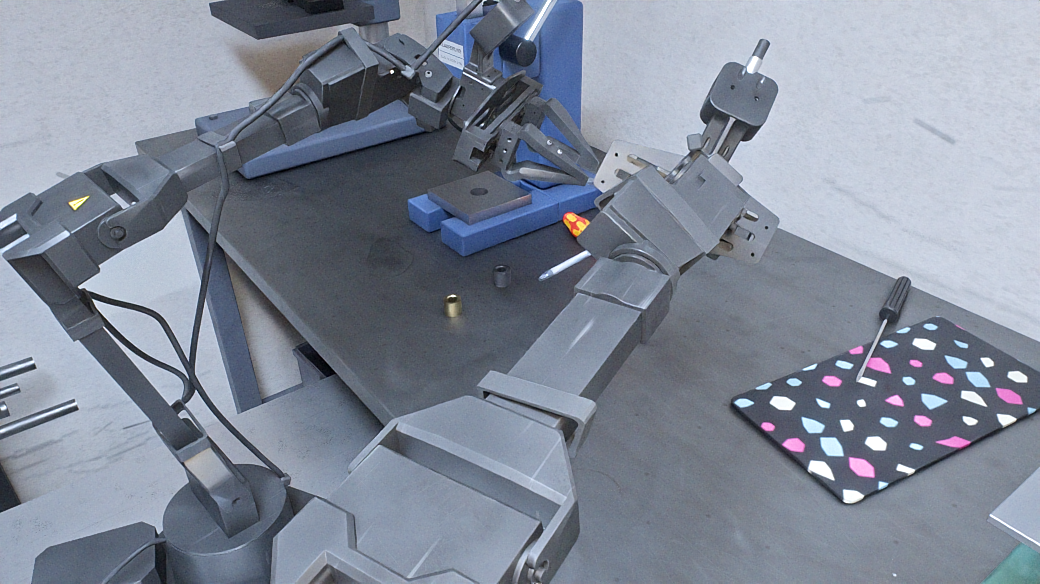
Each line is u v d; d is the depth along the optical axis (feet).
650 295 1.447
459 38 3.282
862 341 2.981
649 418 2.636
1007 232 2.959
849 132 3.345
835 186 3.488
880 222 3.370
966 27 2.833
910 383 2.736
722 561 2.141
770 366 2.862
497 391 1.279
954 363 2.827
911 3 2.959
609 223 1.535
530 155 3.858
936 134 3.050
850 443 2.491
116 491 3.129
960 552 2.152
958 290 3.192
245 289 5.854
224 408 6.178
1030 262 2.929
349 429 3.411
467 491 1.117
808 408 2.636
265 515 2.658
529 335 3.054
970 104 2.911
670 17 3.920
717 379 2.805
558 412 1.220
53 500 3.094
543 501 1.126
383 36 4.833
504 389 1.280
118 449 5.772
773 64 3.533
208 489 2.426
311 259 3.590
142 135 4.964
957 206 3.079
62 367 5.271
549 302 3.250
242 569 2.593
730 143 2.002
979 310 3.149
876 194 3.341
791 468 2.430
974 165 2.974
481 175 3.948
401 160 4.552
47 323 5.093
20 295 4.923
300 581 1.009
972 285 3.138
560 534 1.086
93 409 5.526
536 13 3.417
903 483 2.369
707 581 2.088
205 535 2.591
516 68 3.474
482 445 1.185
